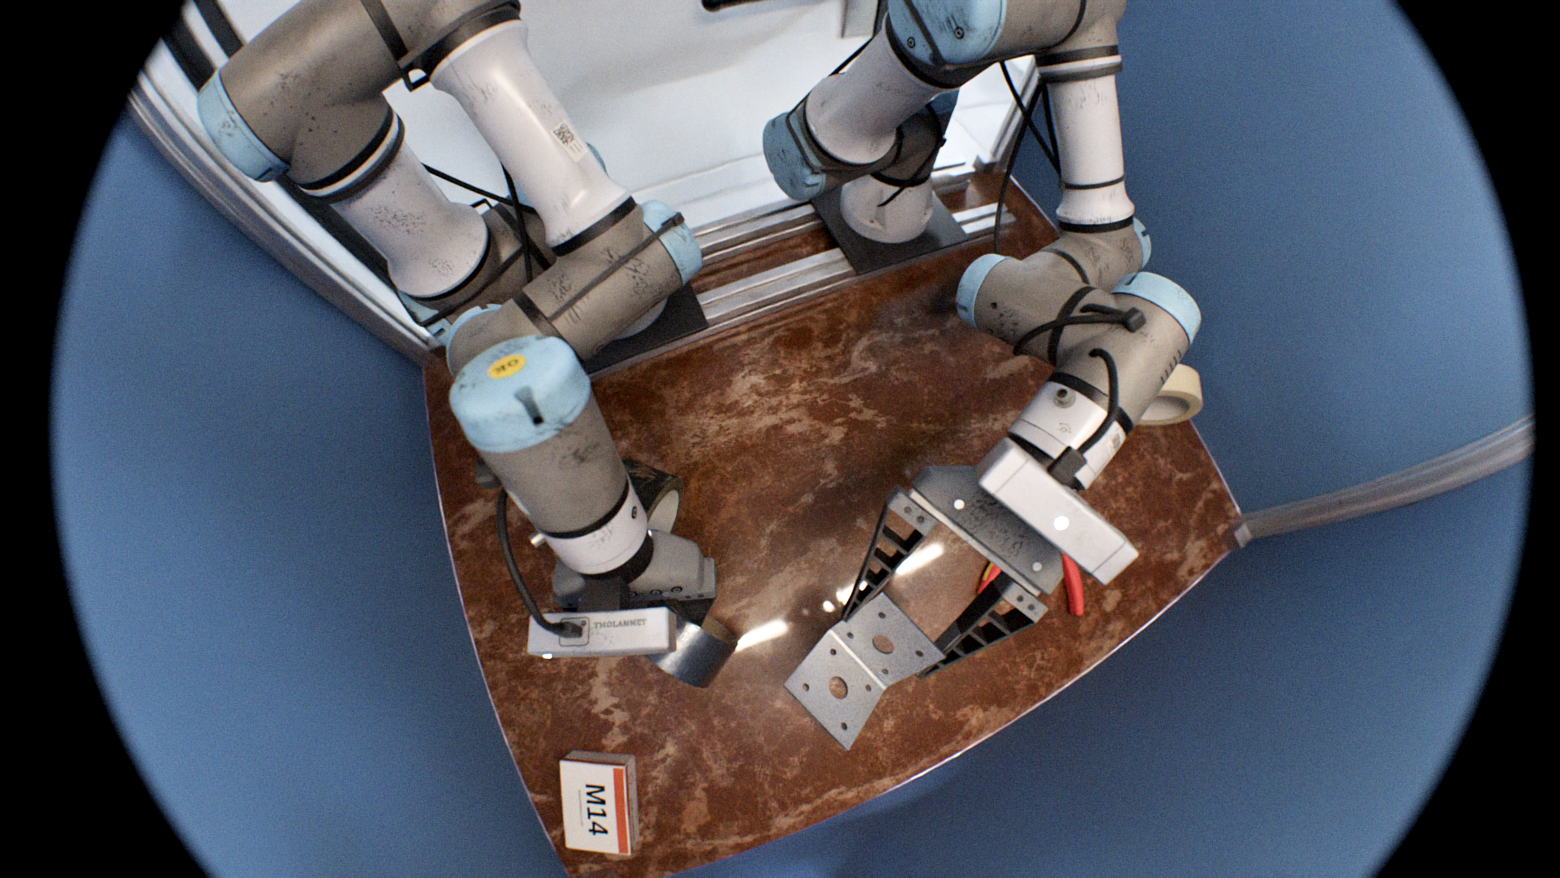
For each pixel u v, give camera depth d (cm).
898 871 27.1
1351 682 16.4
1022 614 27.6
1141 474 52.6
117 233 10.3
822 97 34.5
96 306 9.1
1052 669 44.7
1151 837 18.2
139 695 7.4
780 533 49.4
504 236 33.6
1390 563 21.6
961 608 47.0
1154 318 22.7
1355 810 8.5
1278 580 34.6
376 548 35.3
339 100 14.3
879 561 28.0
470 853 26.3
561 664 43.7
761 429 53.4
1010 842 25.0
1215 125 35.4
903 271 61.8
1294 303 35.5
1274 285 37.1
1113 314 23.7
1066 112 26.5
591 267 25.5
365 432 39.3
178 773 7.5
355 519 33.8
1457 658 8.6
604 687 43.2
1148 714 30.6
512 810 34.7
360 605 30.3
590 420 20.8
